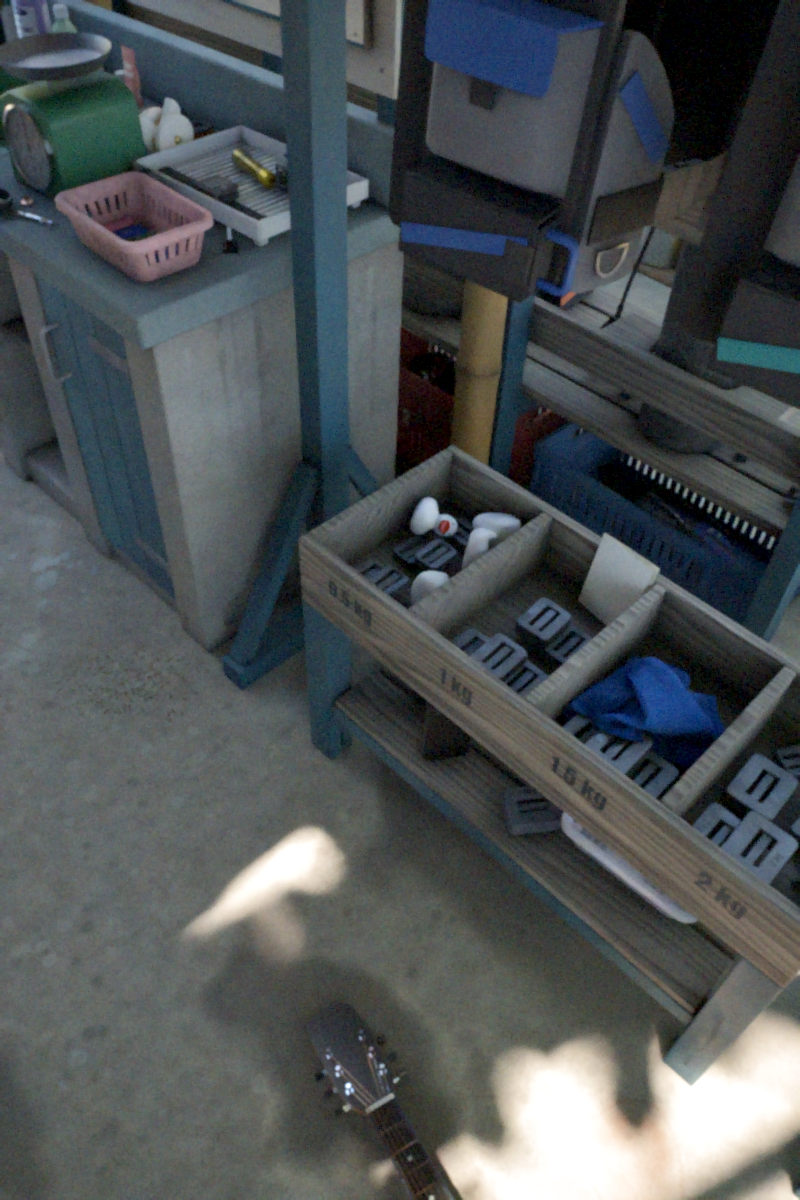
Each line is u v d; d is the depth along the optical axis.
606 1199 1.349
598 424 1.910
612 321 1.913
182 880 1.678
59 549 2.249
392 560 1.604
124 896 1.653
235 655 1.943
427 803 1.804
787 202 0.685
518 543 1.487
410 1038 1.502
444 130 0.849
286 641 1.996
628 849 1.242
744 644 1.365
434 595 1.399
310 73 1.250
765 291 0.714
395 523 1.624
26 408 2.299
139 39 1.957
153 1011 1.517
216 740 1.888
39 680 1.976
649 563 1.426
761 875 1.155
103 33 2.041
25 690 1.957
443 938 1.620
